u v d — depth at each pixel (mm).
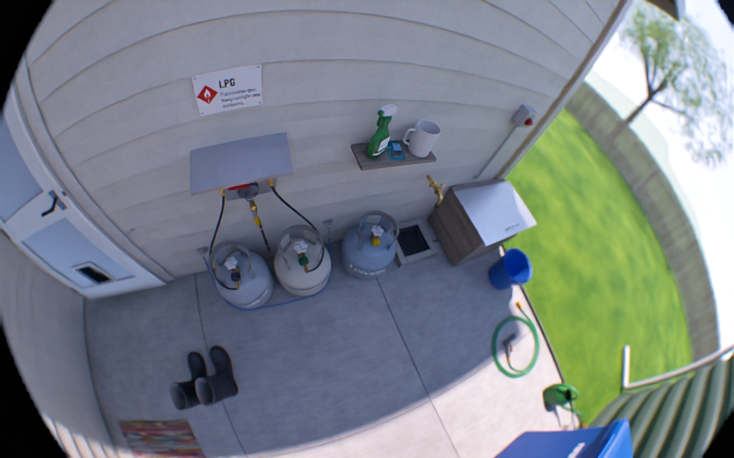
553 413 1232
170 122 503
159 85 398
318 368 1185
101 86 262
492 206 1574
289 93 642
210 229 998
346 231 1595
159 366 852
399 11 524
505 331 1573
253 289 1057
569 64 897
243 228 1111
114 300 902
